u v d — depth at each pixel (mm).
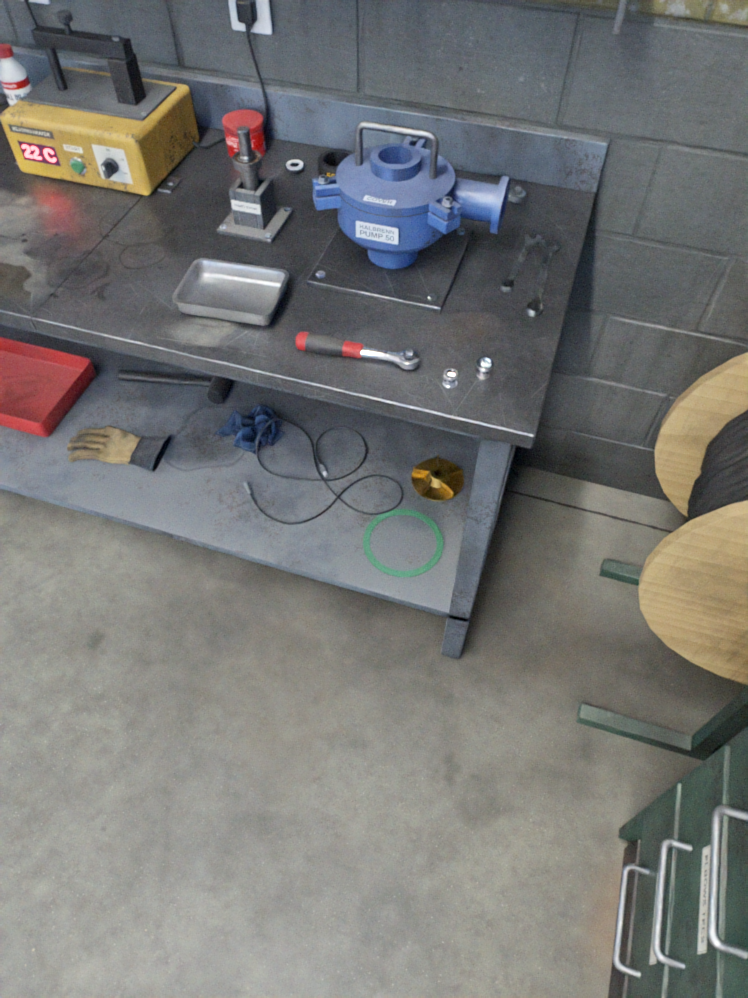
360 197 1125
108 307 1217
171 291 1243
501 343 1164
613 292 1617
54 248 1317
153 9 1445
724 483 1236
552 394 1906
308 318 1200
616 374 1791
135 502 1809
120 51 1306
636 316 1646
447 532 1756
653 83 1270
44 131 1366
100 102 1386
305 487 1837
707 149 1330
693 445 1437
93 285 1252
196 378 2025
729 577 1184
